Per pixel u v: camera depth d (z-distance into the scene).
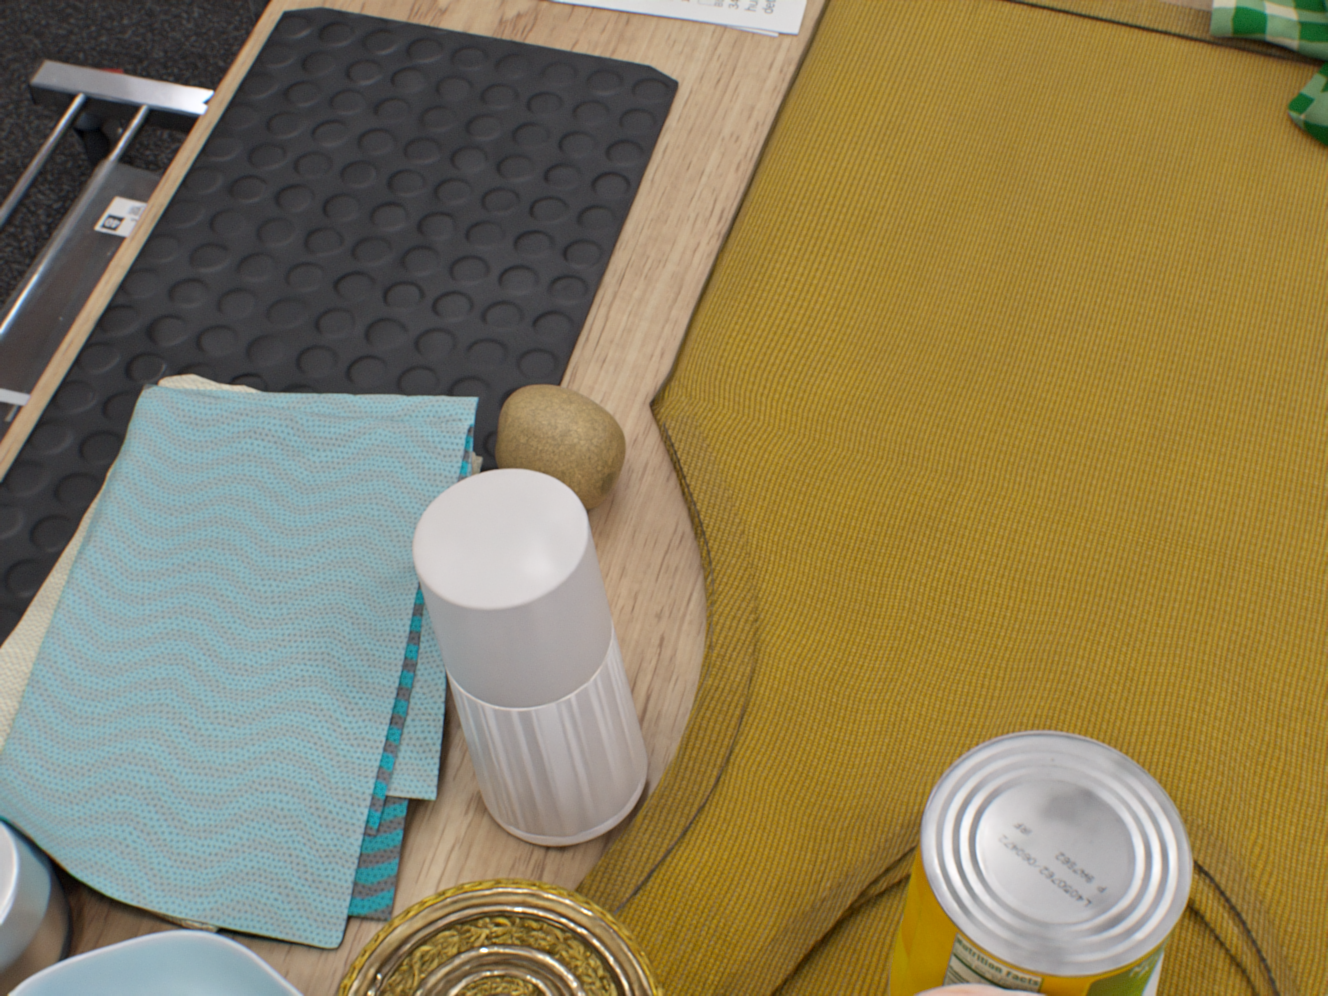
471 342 0.834
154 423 0.774
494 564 0.598
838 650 0.741
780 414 0.810
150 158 2.228
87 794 0.682
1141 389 0.818
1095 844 0.581
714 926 0.673
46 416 0.809
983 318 0.842
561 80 0.934
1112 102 0.924
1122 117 0.918
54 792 0.679
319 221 0.877
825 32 0.958
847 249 0.868
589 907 0.608
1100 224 0.876
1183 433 0.804
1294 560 0.766
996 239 0.871
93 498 0.784
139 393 0.817
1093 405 0.813
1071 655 0.739
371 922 0.678
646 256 0.870
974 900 0.571
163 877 0.673
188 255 0.864
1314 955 0.667
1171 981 0.664
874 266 0.861
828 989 0.662
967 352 0.831
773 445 0.800
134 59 2.330
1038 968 0.559
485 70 0.938
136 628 0.721
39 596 0.737
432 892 0.685
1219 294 0.851
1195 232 0.873
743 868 0.686
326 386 0.819
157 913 0.673
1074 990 0.566
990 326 0.839
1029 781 0.593
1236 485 0.788
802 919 0.670
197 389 0.788
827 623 0.748
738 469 0.793
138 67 2.321
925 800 0.699
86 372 0.823
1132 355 0.830
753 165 0.905
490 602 0.592
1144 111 0.921
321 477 0.764
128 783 0.684
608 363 0.832
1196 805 0.701
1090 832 0.583
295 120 0.917
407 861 0.692
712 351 0.832
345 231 0.873
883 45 0.951
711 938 0.670
